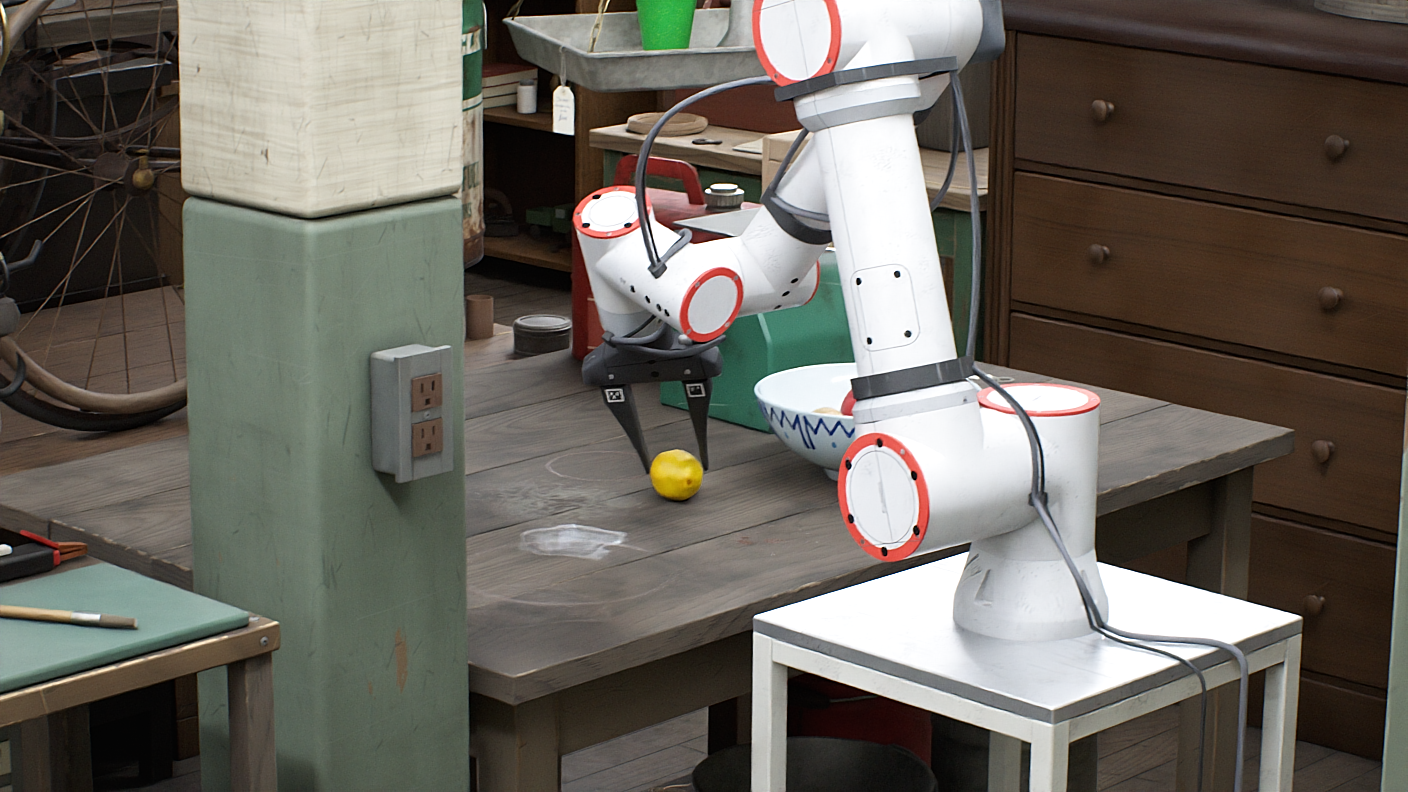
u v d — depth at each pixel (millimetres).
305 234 2773
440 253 2880
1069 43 5264
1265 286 5084
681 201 4181
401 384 2814
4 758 2733
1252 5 5083
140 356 4354
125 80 4669
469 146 3726
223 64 2809
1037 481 3051
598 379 3513
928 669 3031
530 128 8699
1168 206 5185
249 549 2895
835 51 2979
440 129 2855
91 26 3925
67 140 3965
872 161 3009
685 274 3293
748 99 6049
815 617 3179
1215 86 5085
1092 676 3013
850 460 3045
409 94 2822
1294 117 4994
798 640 3143
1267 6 5075
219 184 2840
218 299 2867
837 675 3116
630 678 3216
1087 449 3108
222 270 2856
